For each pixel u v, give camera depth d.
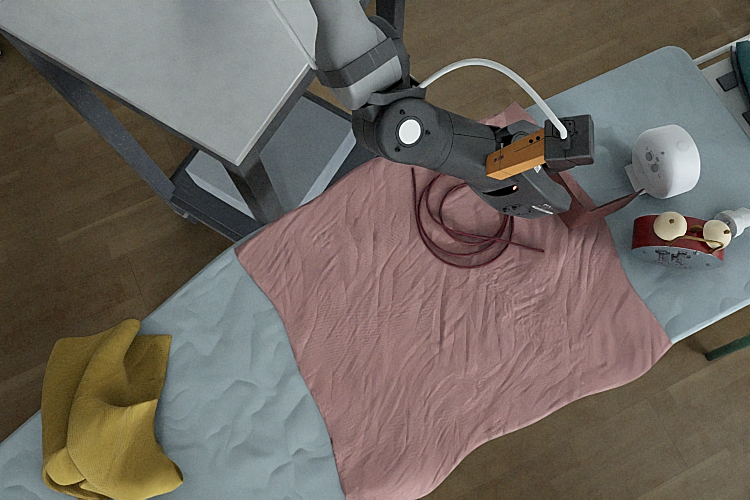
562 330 0.756
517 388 0.736
